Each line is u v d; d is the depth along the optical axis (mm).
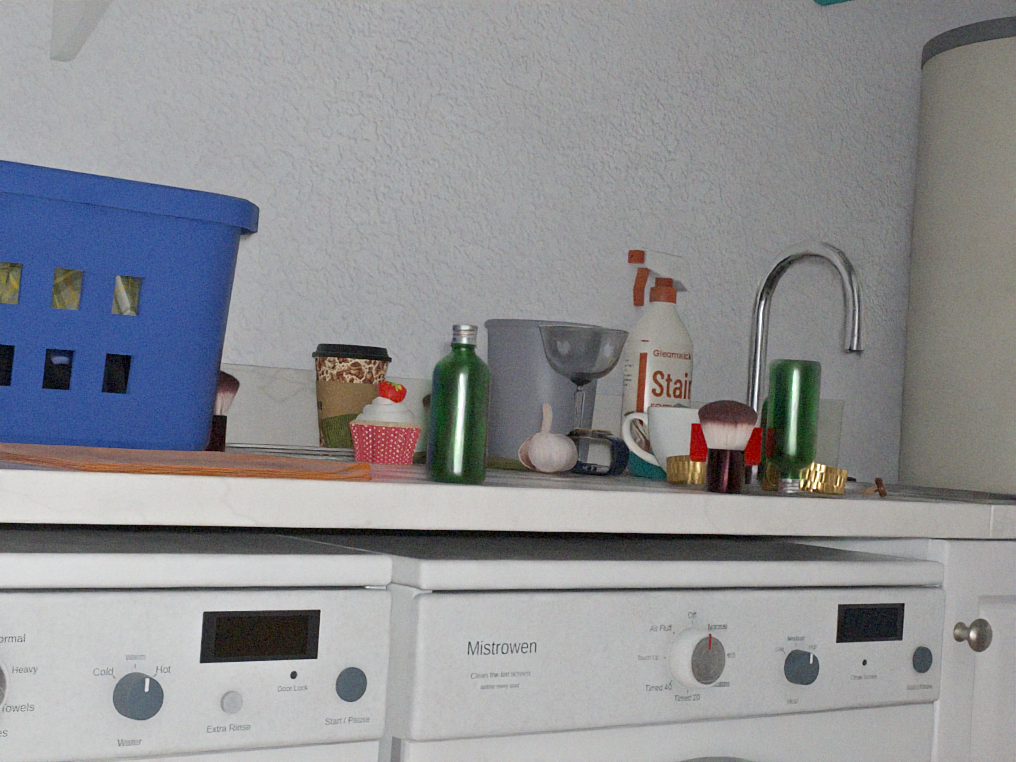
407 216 1983
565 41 2122
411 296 1989
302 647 1178
